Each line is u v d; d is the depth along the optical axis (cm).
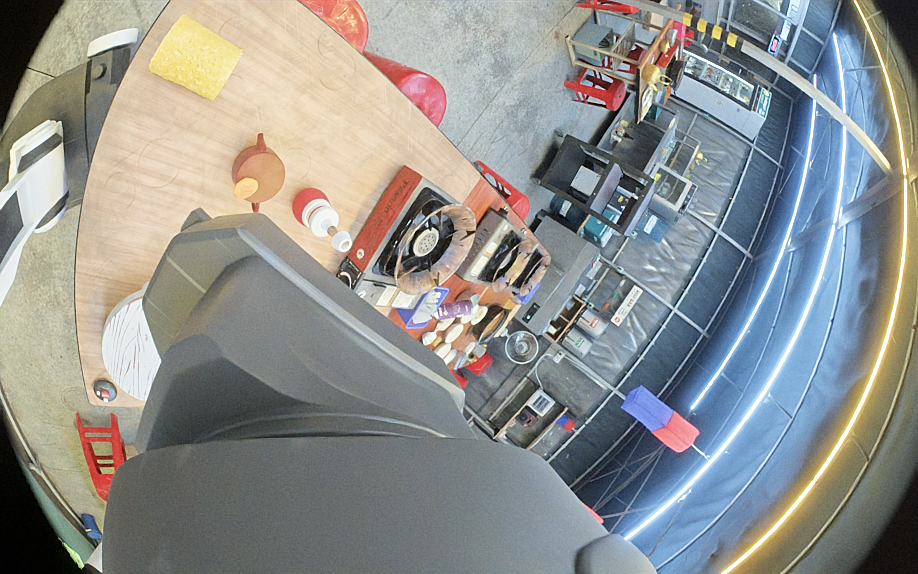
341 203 63.3
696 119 327.1
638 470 223.9
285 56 34.7
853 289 79.3
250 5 24.1
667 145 319.6
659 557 130.4
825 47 101.4
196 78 22.2
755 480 106.6
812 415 83.4
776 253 218.3
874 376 33.5
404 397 7.0
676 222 315.1
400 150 66.7
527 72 188.1
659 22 264.4
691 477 178.6
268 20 28.1
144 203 28.5
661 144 290.0
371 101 52.9
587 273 345.0
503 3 132.0
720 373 208.7
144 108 20.9
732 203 294.6
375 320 9.4
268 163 39.3
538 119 235.9
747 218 286.9
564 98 244.0
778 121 261.5
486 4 126.1
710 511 126.9
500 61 164.2
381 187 69.4
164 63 16.9
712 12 135.6
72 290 44.3
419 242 76.9
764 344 196.1
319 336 6.0
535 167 282.8
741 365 218.1
